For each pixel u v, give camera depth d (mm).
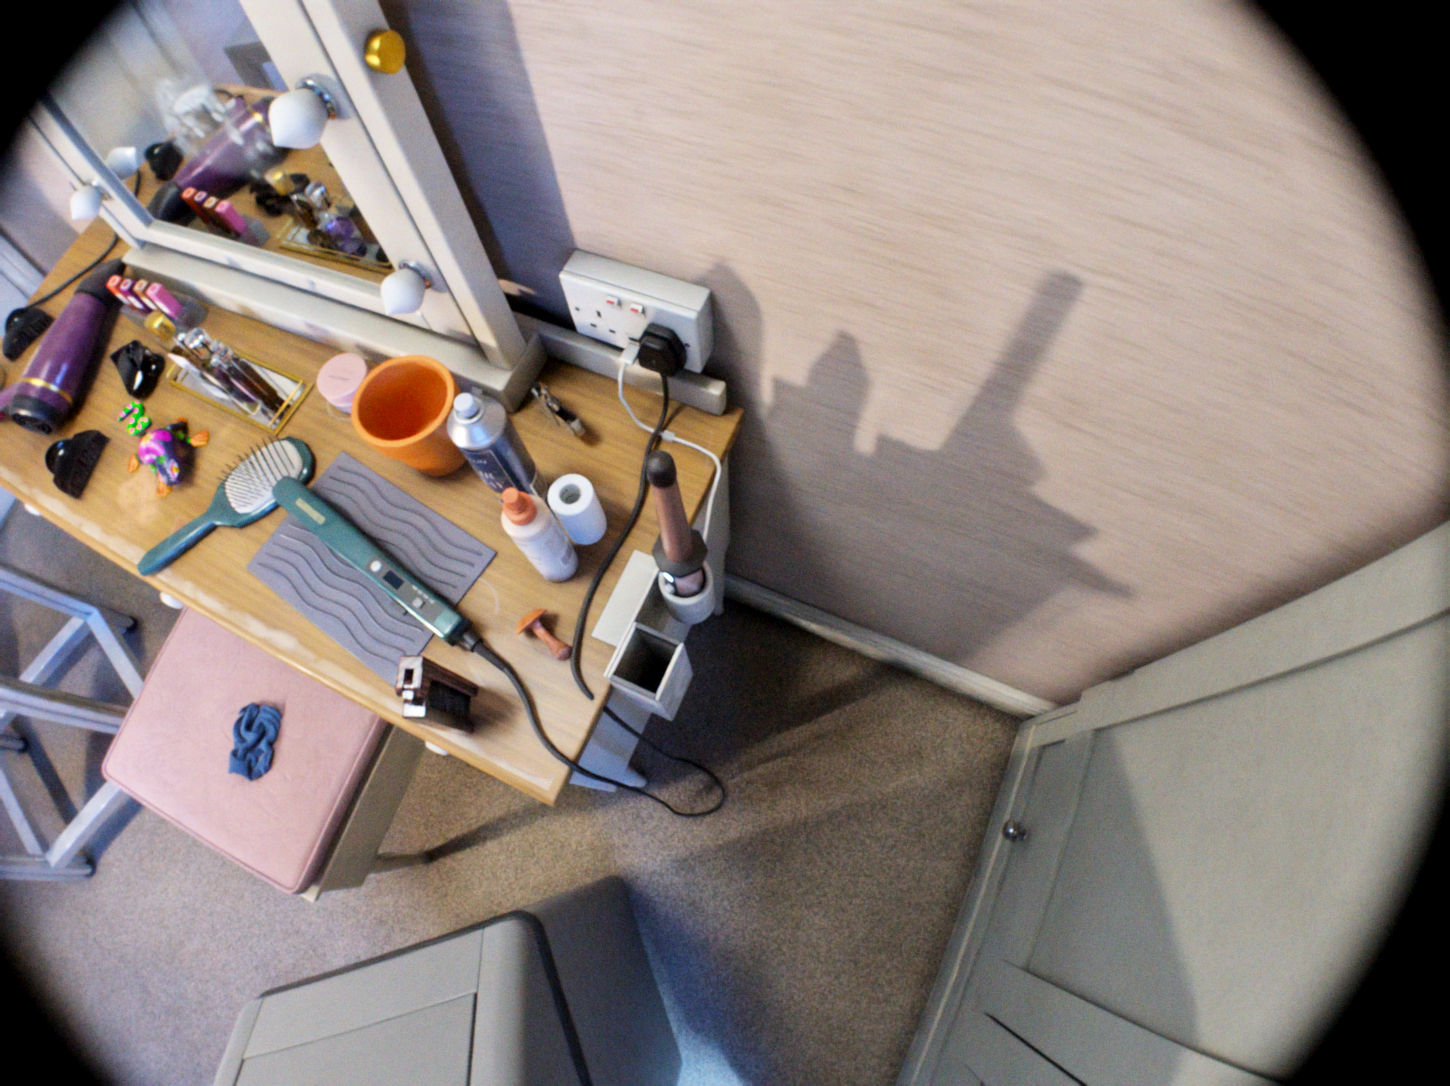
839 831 1305
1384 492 472
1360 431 439
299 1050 603
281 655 703
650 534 721
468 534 732
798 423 779
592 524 686
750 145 477
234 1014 1245
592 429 770
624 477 746
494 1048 559
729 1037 1192
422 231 567
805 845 1301
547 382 797
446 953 676
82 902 1334
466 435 575
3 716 1361
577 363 794
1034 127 376
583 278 652
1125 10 296
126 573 1614
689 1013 1211
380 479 764
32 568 1644
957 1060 972
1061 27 319
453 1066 551
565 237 658
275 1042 618
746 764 1361
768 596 1365
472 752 654
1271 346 423
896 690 1391
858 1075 1153
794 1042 1181
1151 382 504
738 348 702
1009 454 664
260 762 944
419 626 699
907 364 615
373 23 408
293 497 719
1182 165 352
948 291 520
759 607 1440
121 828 1390
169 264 857
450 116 567
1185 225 383
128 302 848
